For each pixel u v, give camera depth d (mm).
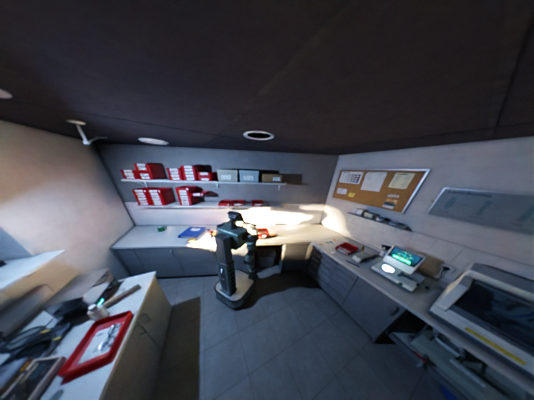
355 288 1324
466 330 765
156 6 217
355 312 1368
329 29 240
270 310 1533
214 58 315
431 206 1173
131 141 1408
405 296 1029
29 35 274
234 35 259
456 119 599
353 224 1847
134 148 1608
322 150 1540
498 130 717
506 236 900
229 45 281
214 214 2128
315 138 1019
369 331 1263
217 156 1738
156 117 702
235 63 327
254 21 234
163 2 211
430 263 1237
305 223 2391
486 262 978
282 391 971
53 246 985
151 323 1022
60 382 568
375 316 1189
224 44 279
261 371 1064
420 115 572
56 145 1131
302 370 1078
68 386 558
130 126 877
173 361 1102
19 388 507
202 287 1799
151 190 1616
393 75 349
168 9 220
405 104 488
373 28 238
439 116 576
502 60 292
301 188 2068
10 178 827
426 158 1163
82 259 1181
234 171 1617
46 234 956
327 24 232
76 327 761
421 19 222
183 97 494
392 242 1475
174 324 1363
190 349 1179
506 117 563
